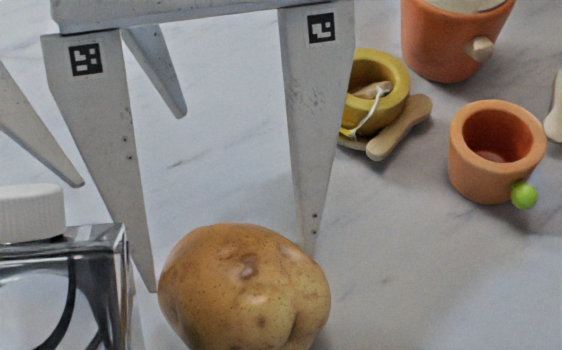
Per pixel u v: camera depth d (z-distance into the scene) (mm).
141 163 537
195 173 534
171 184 528
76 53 393
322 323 426
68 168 413
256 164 540
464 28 535
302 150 438
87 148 407
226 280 407
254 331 404
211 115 564
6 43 598
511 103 524
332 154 444
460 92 584
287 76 430
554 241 512
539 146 503
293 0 419
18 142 412
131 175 417
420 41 560
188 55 597
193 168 536
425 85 587
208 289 408
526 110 521
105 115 405
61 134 549
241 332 404
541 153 500
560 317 481
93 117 404
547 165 548
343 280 490
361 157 546
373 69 554
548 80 594
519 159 519
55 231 315
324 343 466
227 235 424
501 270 498
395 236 510
